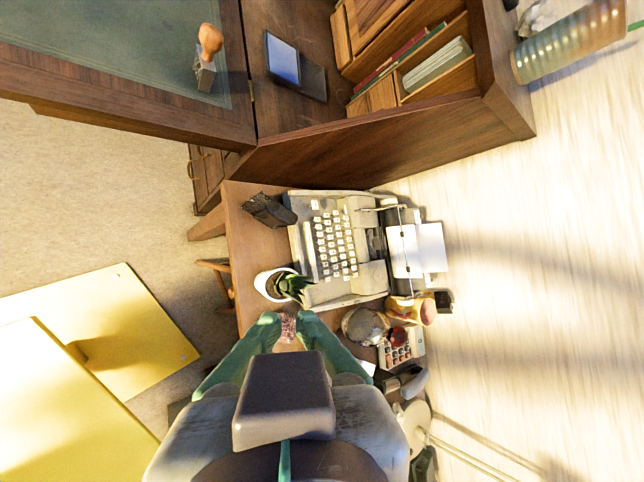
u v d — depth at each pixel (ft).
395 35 1.428
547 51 0.967
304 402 0.229
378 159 1.565
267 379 0.263
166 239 2.967
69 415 0.881
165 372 2.780
